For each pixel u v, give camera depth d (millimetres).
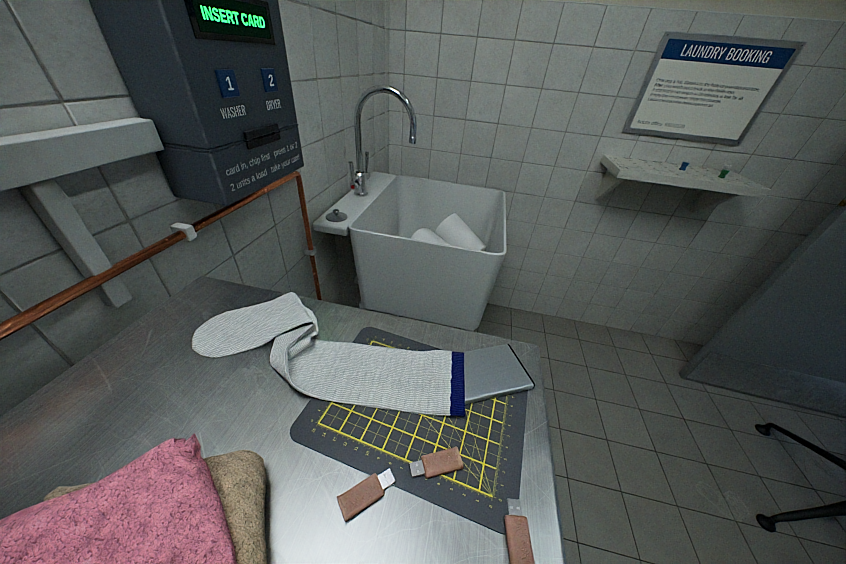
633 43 1152
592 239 1622
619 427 1384
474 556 251
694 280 1635
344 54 958
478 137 1452
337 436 317
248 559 213
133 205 447
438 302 1027
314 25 783
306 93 804
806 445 1260
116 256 438
